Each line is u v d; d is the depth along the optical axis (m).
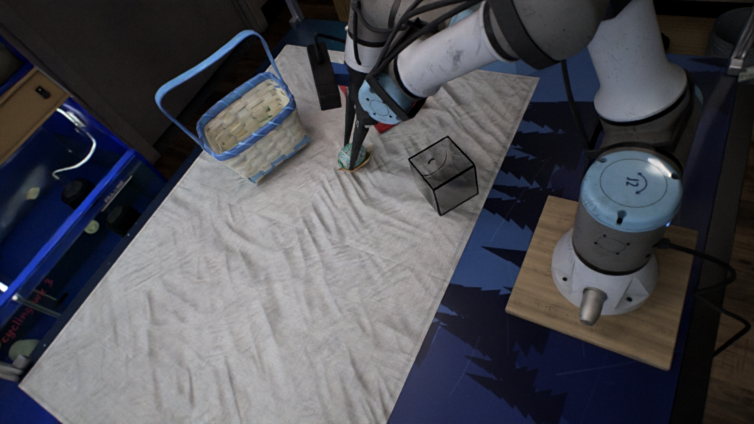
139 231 0.901
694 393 0.530
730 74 0.743
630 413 0.533
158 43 2.086
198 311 0.763
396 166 0.821
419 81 0.482
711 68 0.761
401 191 0.788
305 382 0.651
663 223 0.436
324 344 0.674
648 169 0.452
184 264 0.825
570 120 0.778
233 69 2.385
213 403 0.670
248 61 2.389
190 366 0.712
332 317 0.694
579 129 0.509
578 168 0.724
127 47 1.970
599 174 0.463
